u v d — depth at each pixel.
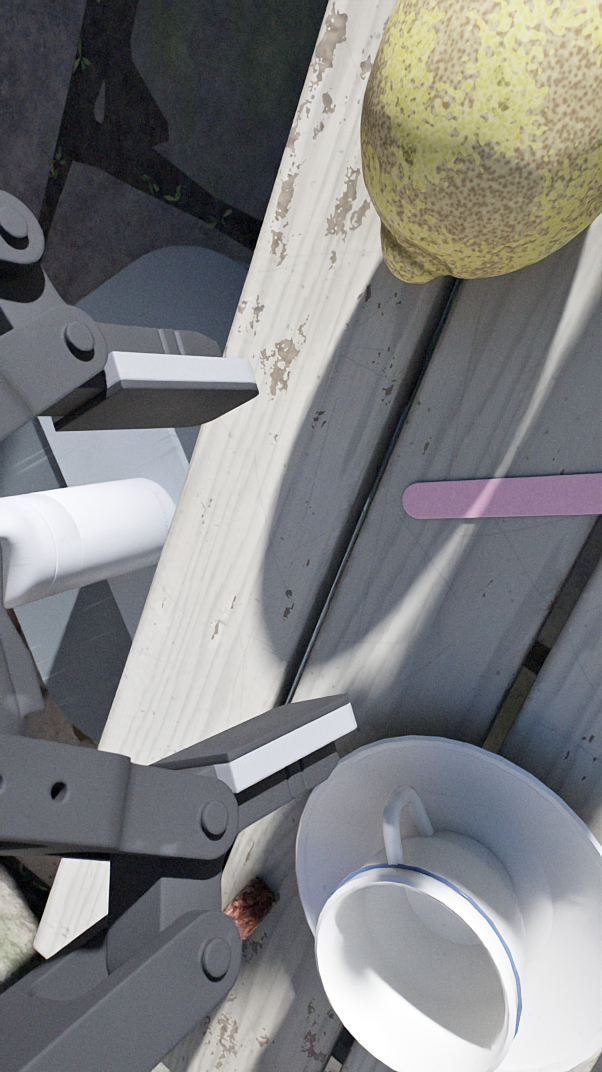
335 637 0.313
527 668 1.021
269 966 0.354
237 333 0.310
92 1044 0.110
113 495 0.778
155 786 0.126
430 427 0.282
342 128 0.279
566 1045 0.283
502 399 0.270
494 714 0.291
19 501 0.694
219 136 1.090
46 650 0.971
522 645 0.281
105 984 0.116
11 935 1.406
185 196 1.128
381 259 0.280
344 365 0.293
